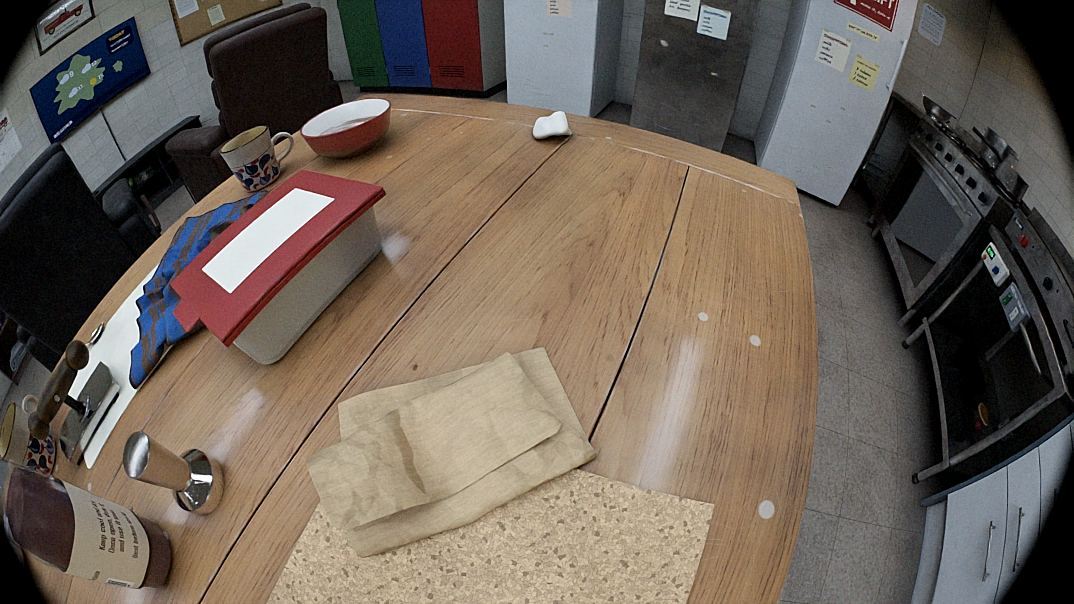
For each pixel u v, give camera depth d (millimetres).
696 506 202
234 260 257
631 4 1899
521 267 346
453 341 295
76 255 637
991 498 306
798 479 206
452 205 412
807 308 310
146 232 977
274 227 283
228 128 1147
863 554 612
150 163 1945
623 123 2287
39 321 509
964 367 765
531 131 539
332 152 467
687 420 247
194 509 173
